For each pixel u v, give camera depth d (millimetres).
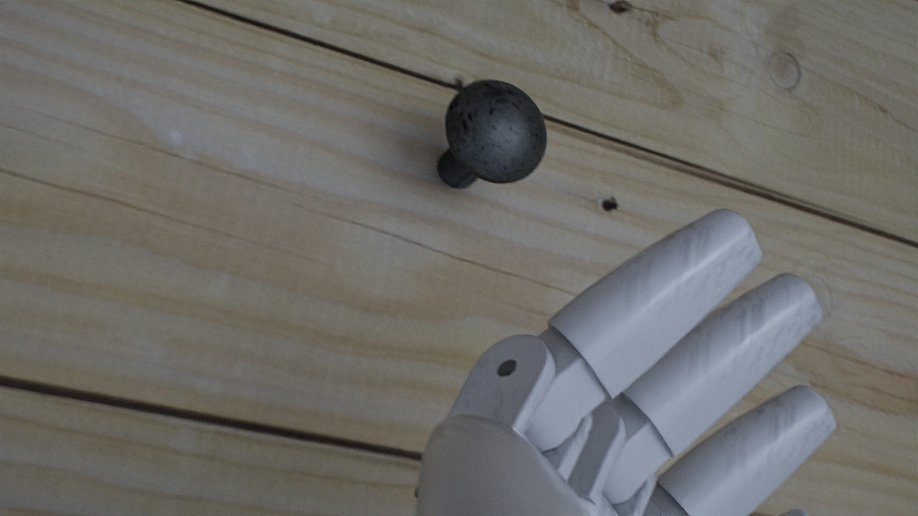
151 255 221
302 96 246
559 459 102
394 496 229
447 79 265
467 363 246
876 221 318
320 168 243
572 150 276
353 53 255
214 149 233
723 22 313
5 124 215
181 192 227
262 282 230
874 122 330
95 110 224
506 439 65
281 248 234
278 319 229
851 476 287
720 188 295
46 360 206
